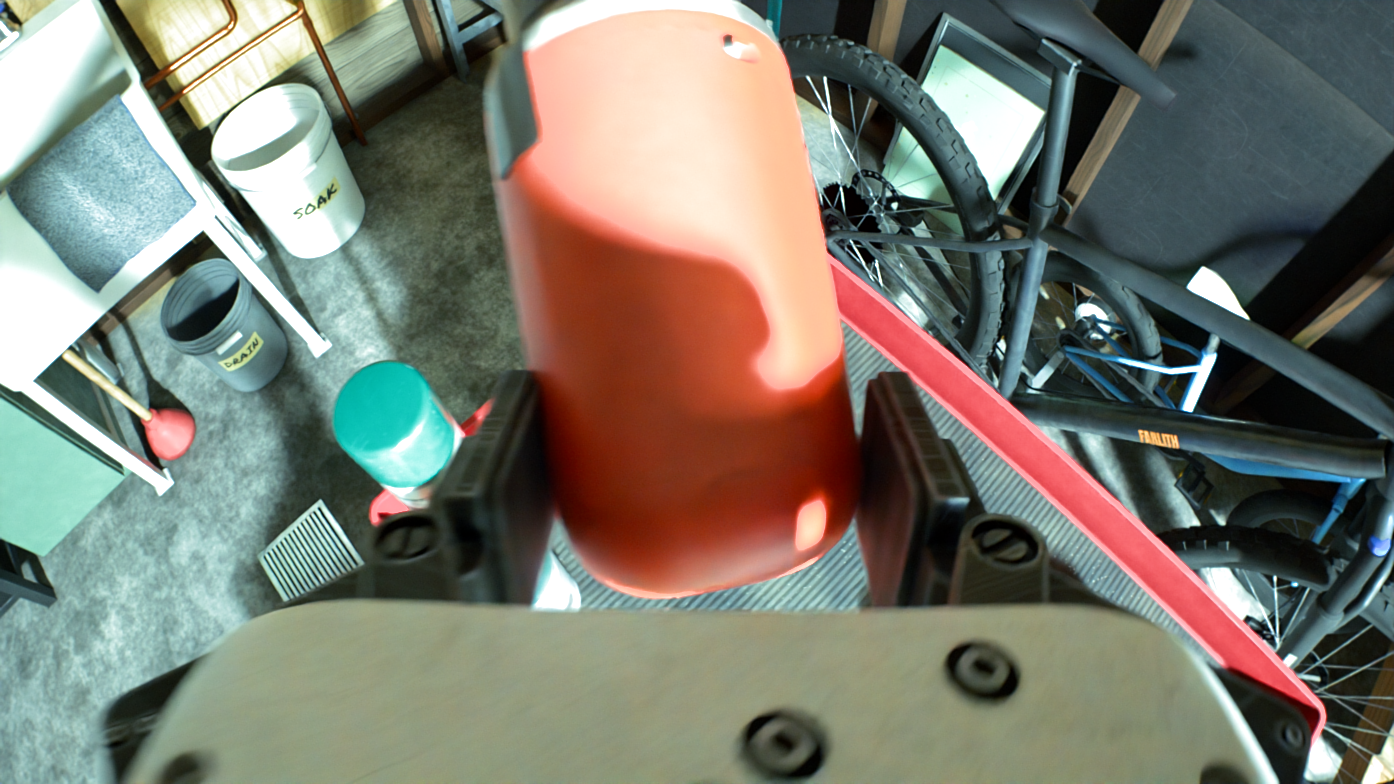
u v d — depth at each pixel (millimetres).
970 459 643
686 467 109
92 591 1424
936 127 1024
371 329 1718
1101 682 54
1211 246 1393
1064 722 51
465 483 99
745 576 116
